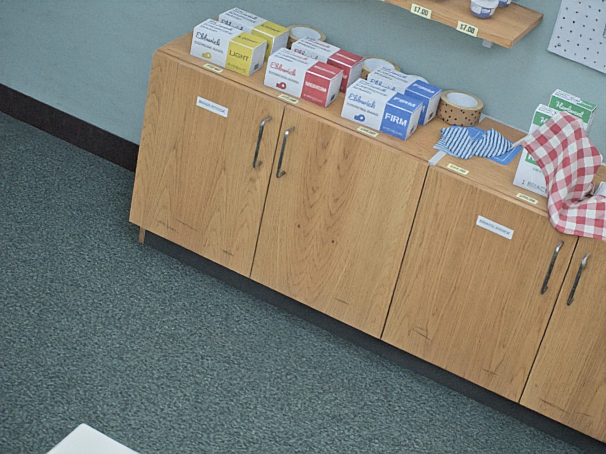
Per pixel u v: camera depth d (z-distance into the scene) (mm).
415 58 3330
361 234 3165
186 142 3304
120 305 3347
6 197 3674
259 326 3388
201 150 3291
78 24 3804
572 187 2922
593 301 2935
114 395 3040
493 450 3135
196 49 3246
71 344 3170
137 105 3822
